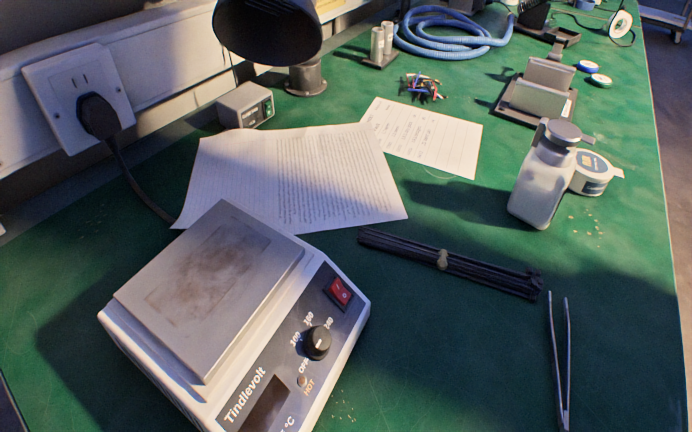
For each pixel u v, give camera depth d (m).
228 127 0.535
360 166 0.483
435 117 0.587
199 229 0.306
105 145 0.505
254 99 0.526
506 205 0.437
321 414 0.264
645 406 0.273
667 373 0.292
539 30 0.907
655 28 3.758
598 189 0.445
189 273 0.273
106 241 0.377
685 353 1.137
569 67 0.628
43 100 0.344
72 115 0.371
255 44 0.347
